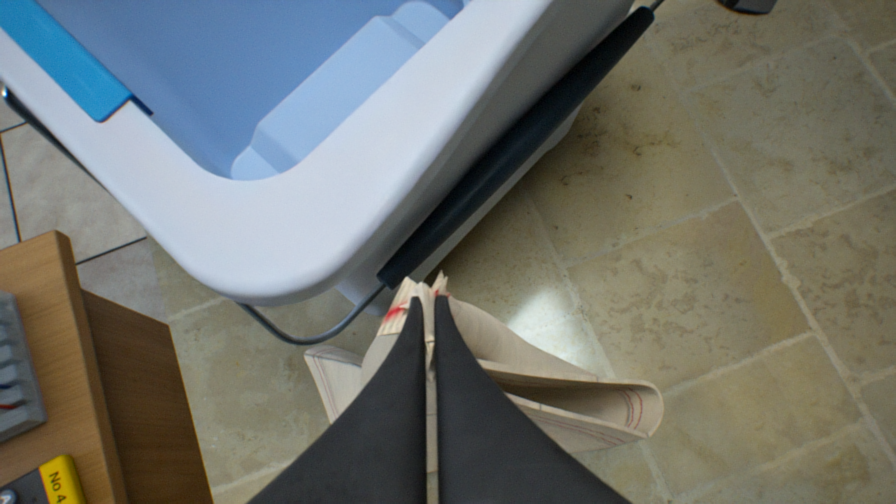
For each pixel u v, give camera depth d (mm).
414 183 195
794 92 562
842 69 565
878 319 499
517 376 236
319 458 127
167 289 545
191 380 520
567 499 117
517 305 521
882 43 570
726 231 528
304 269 185
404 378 146
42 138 1541
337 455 128
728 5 587
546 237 537
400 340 158
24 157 1528
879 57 566
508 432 131
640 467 478
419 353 155
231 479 495
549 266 529
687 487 472
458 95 199
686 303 513
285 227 190
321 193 192
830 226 524
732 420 484
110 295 1410
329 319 528
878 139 544
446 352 153
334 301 532
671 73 575
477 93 201
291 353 521
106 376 665
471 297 525
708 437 482
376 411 138
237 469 497
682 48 582
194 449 804
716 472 474
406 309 177
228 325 532
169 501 692
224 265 187
